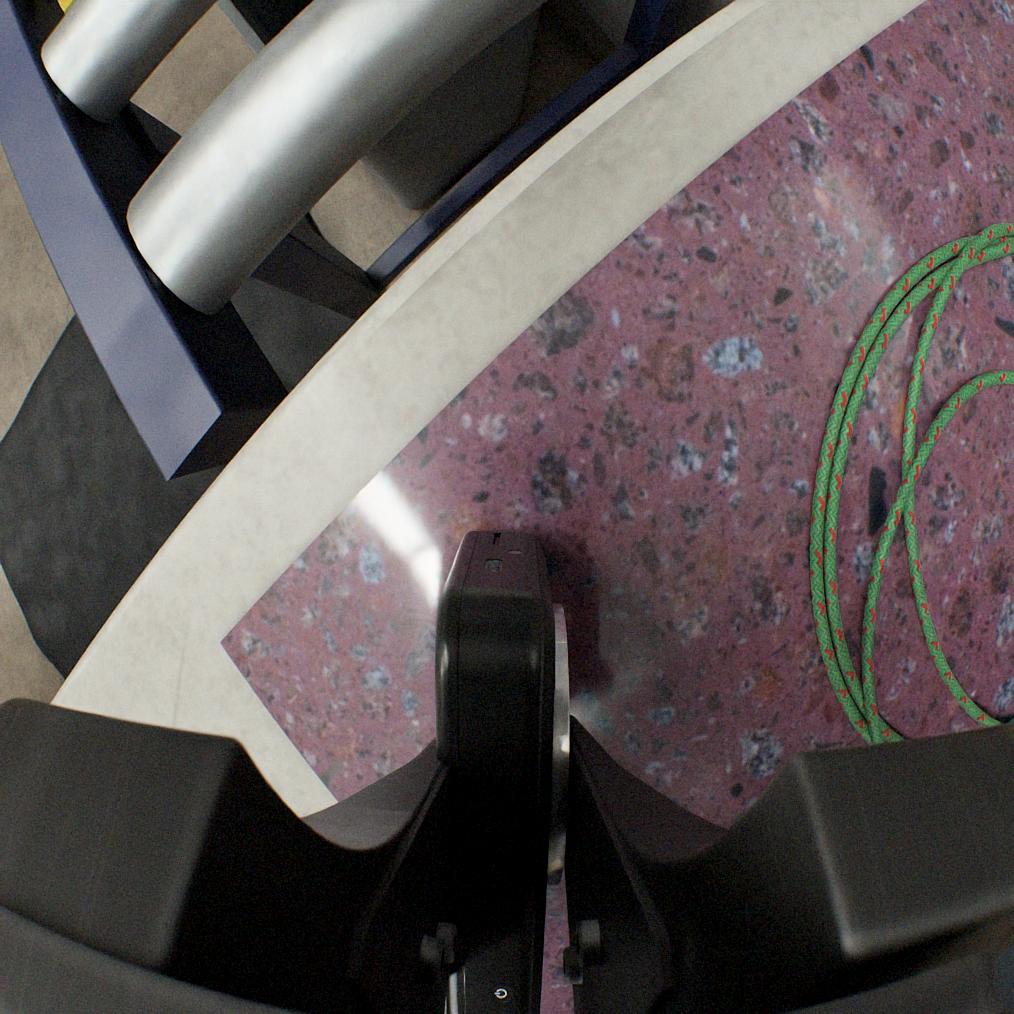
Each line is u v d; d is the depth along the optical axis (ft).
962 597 0.524
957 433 0.497
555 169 0.478
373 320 0.502
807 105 0.453
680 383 0.500
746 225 0.476
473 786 0.333
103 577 3.522
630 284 0.488
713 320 0.490
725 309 0.488
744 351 0.494
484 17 0.534
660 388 0.501
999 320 0.476
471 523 0.522
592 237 0.487
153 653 0.555
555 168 0.478
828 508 0.504
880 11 0.432
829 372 0.494
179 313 0.593
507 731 0.327
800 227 0.474
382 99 0.548
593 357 0.498
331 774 0.564
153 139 0.768
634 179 0.478
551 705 0.336
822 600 0.514
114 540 3.490
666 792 0.560
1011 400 0.489
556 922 0.587
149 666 0.558
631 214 0.483
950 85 0.436
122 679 0.561
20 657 3.694
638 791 0.288
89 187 0.547
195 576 0.541
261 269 1.388
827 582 0.514
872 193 0.464
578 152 0.475
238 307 3.247
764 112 0.462
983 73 0.428
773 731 0.548
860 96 0.448
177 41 0.604
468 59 0.585
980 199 0.456
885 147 0.455
